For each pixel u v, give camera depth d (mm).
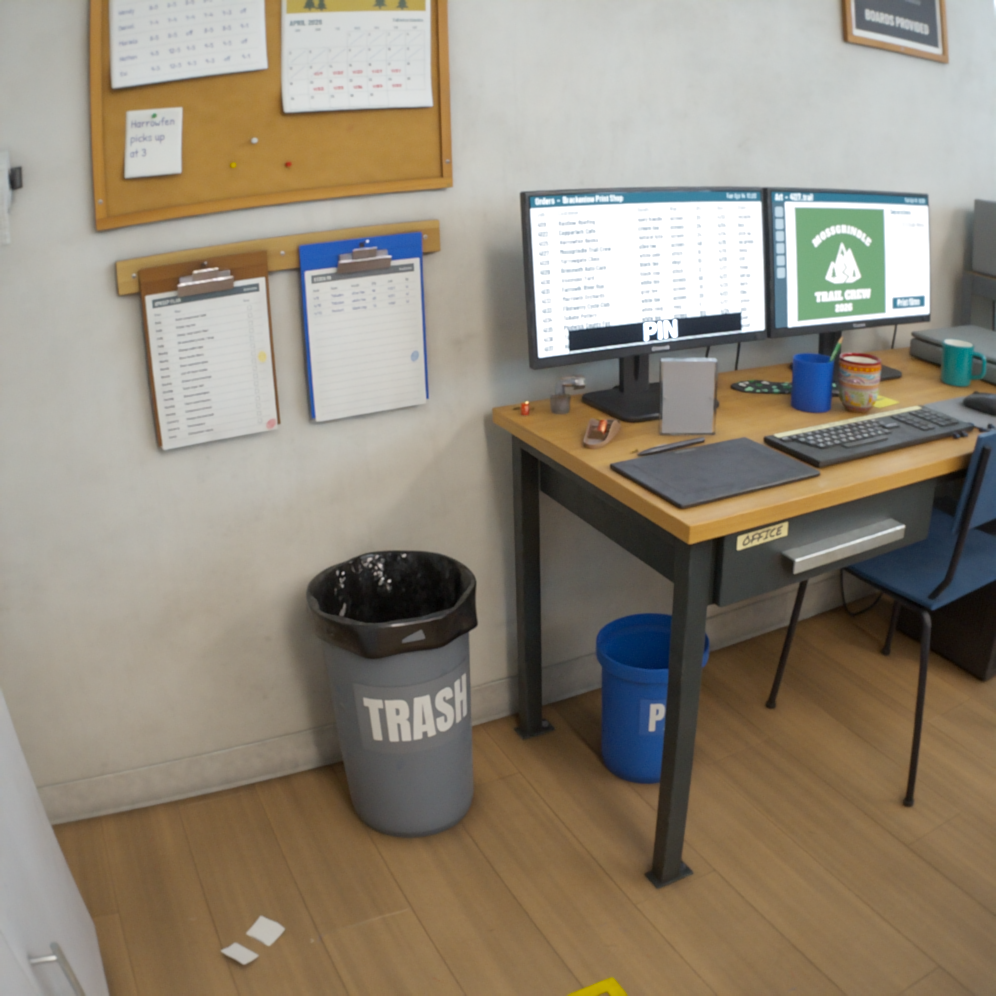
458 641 1691
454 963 1479
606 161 1849
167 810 1847
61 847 1699
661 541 1533
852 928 1481
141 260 1507
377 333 1738
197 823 1814
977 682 2181
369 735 1696
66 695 1705
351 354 1729
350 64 1554
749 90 1937
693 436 1681
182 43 1408
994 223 2241
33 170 1377
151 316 1540
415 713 1673
